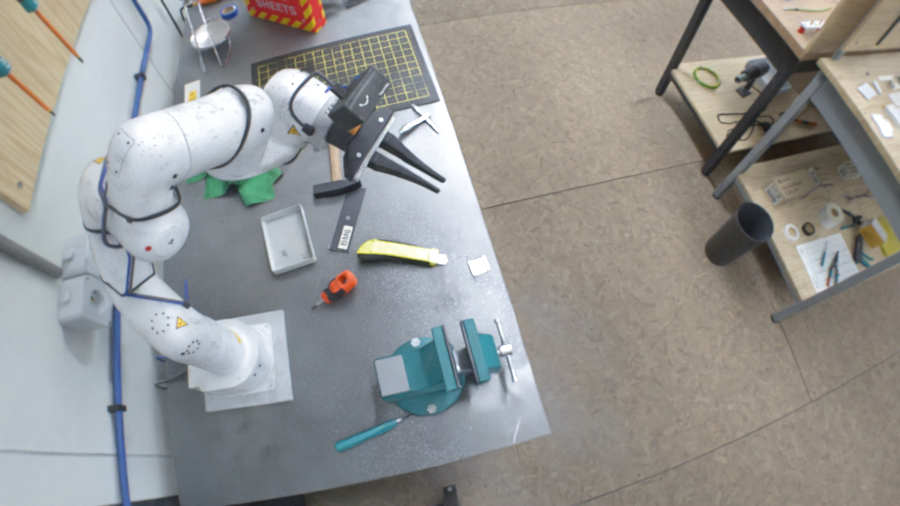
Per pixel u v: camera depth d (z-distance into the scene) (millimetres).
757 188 1722
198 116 427
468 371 741
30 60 577
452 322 847
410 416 777
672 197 1955
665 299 1760
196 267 898
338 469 738
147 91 1036
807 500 1391
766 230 1593
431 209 945
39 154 587
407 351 730
